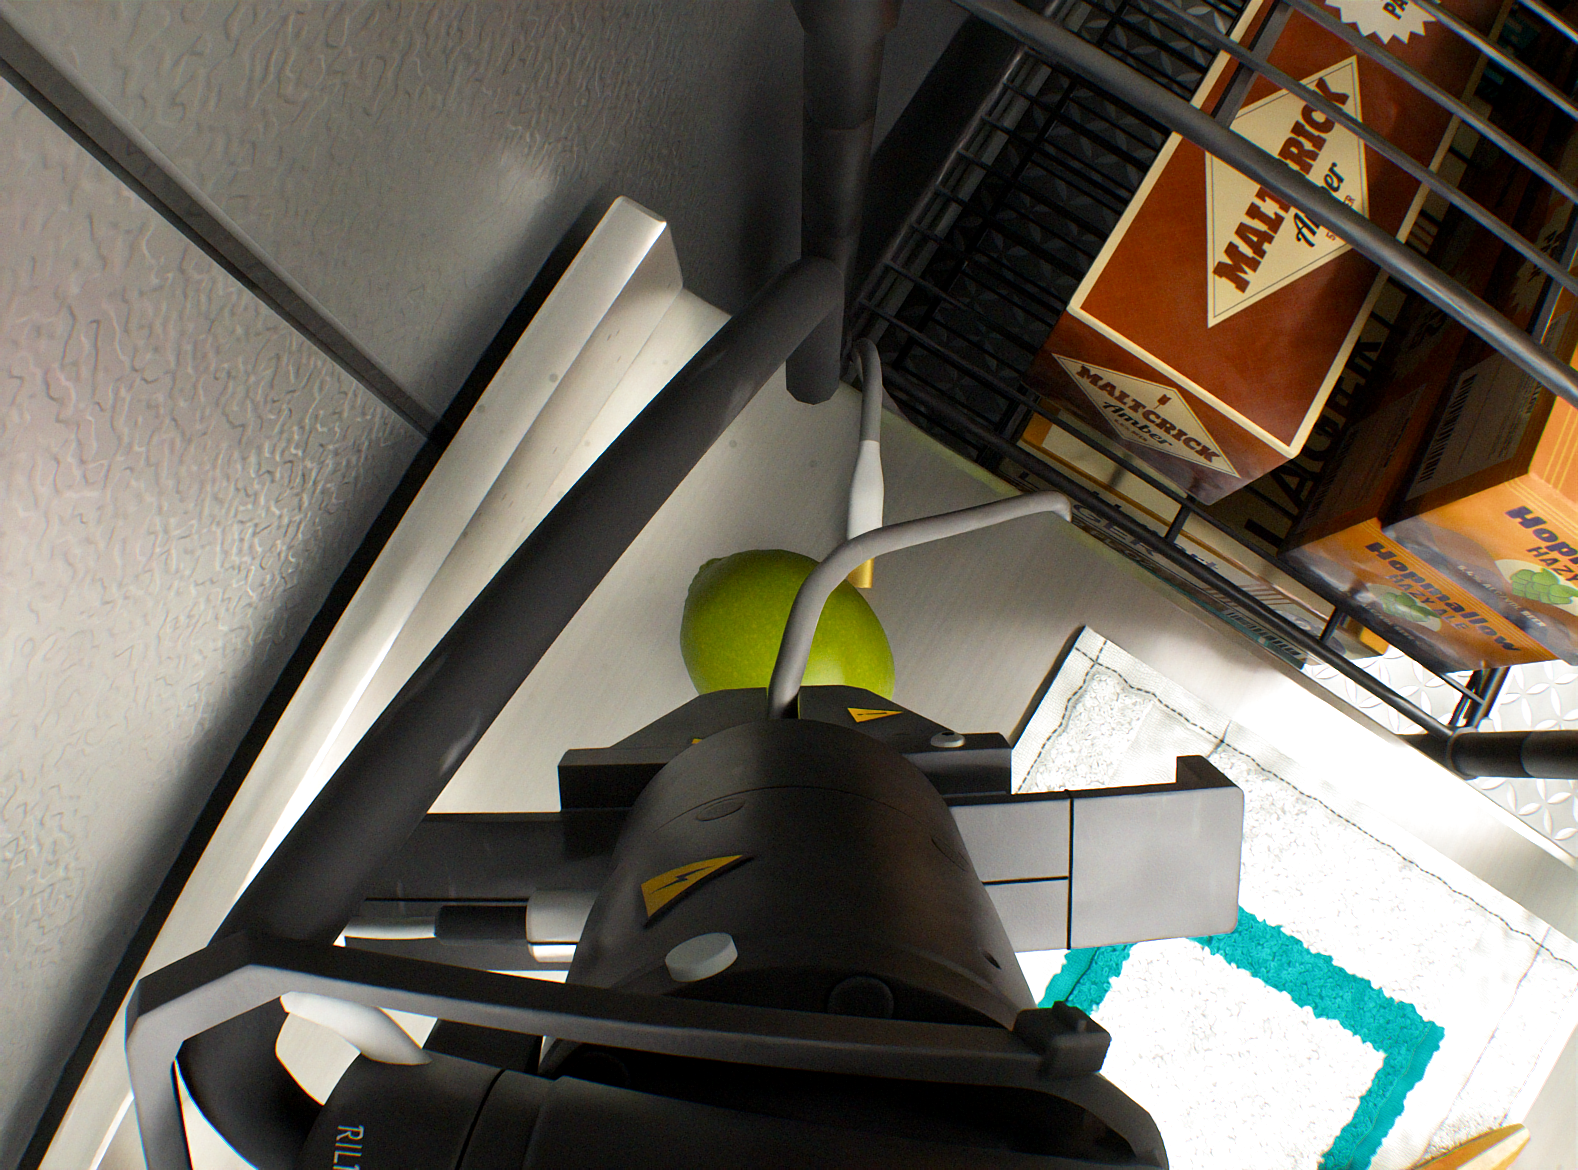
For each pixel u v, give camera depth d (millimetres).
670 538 441
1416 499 523
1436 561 542
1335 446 687
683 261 555
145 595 284
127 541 264
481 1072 83
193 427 266
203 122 210
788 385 162
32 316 195
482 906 192
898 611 438
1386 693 678
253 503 313
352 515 378
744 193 580
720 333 126
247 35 207
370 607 377
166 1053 70
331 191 266
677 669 435
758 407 447
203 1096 72
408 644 389
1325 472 678
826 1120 113
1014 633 437
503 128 325
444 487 382
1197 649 436
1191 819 204
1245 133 581
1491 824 428
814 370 155
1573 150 527
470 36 280
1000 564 440
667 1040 84
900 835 153
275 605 359
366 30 241
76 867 316
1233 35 589
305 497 341
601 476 108
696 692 434
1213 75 585
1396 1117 409
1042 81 1366
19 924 297
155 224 214
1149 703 430
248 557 327
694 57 420
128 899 361
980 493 444
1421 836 427
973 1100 113
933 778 214
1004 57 1070
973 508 394
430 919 191
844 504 443
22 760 263
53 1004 340
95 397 225
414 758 87
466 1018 78
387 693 395
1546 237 514
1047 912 205
